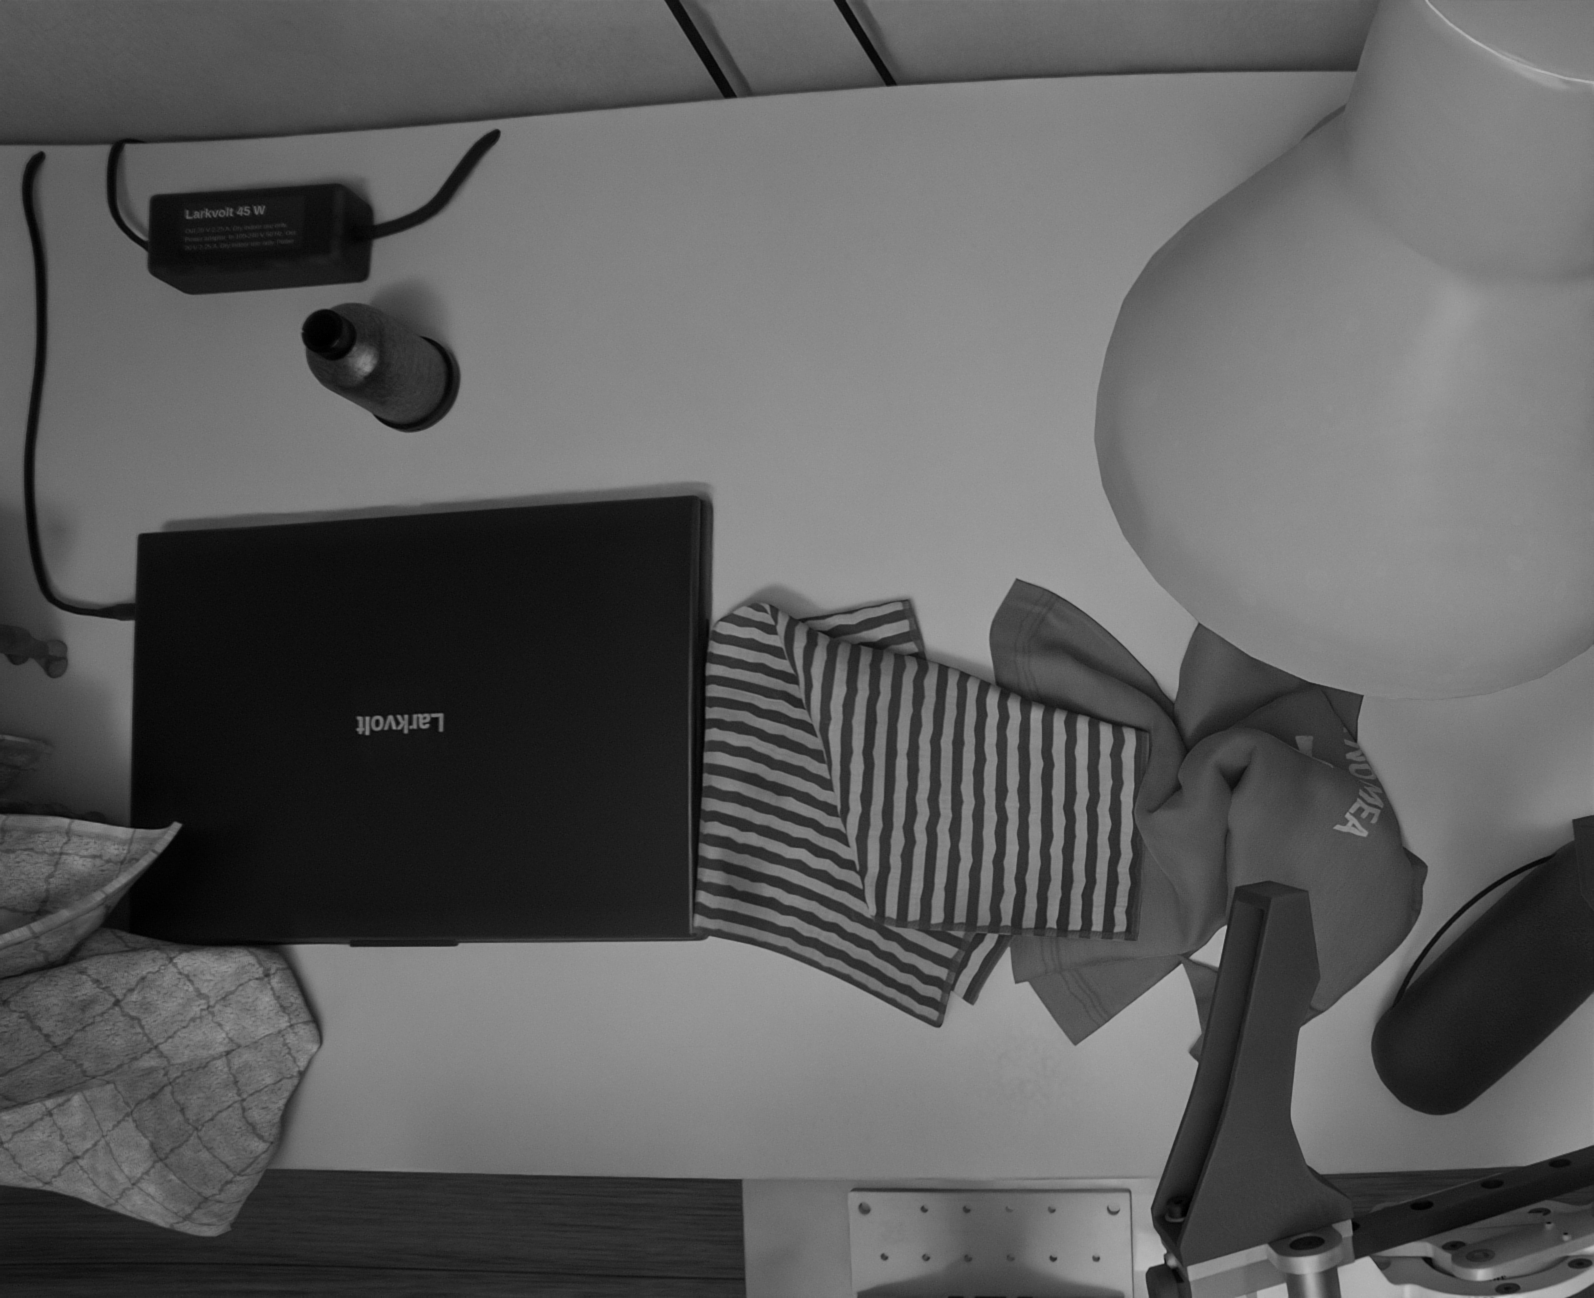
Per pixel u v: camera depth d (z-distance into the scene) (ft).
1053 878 1.996
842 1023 2.015
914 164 2.068
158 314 2.062
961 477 2.047
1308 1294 0.909
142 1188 1.963
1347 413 0.743
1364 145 0.663
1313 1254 0.901
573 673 1.957
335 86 2.164
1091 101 2.071
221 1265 4.430
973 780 1.980
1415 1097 1.897
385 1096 2.010
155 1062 1.870
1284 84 2.072
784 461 2.048
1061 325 2.056
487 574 1.963
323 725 1.955
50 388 2.057
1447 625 0.815
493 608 1.961
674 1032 2.014
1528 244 0.655
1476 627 0.819
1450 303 0.692
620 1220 4.437
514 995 2.017
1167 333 0.820
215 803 1.950
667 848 1.947
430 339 2.032
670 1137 2.008
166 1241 4.433
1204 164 2.067
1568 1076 2.010
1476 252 0.664
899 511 2.045
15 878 1.788
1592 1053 2.011
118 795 2.030
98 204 2.070
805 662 1.915
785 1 2.031
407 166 2.071
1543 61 0.562
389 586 1.963
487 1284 4.428
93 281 2.065
